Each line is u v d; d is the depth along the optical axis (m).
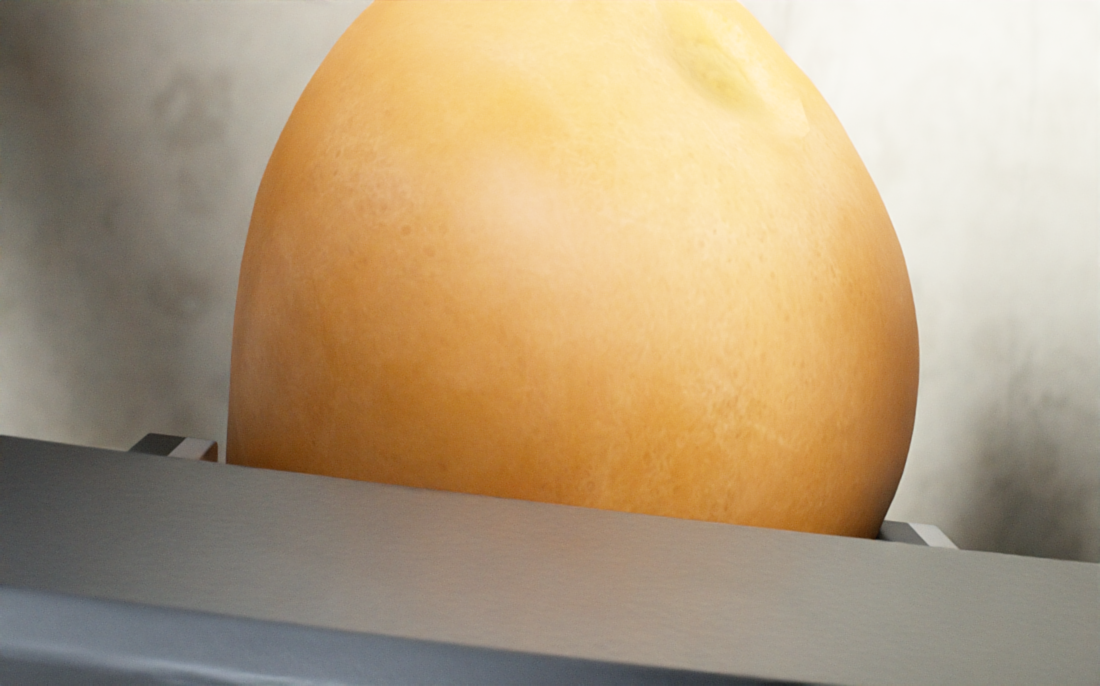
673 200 0.136
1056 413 0.213
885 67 0.198
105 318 0.197
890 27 0.196
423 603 0.090
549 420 0.133
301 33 0.190
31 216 0.193
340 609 0.088
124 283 0.196
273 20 0.189
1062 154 0.203
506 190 0.136
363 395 0.139
